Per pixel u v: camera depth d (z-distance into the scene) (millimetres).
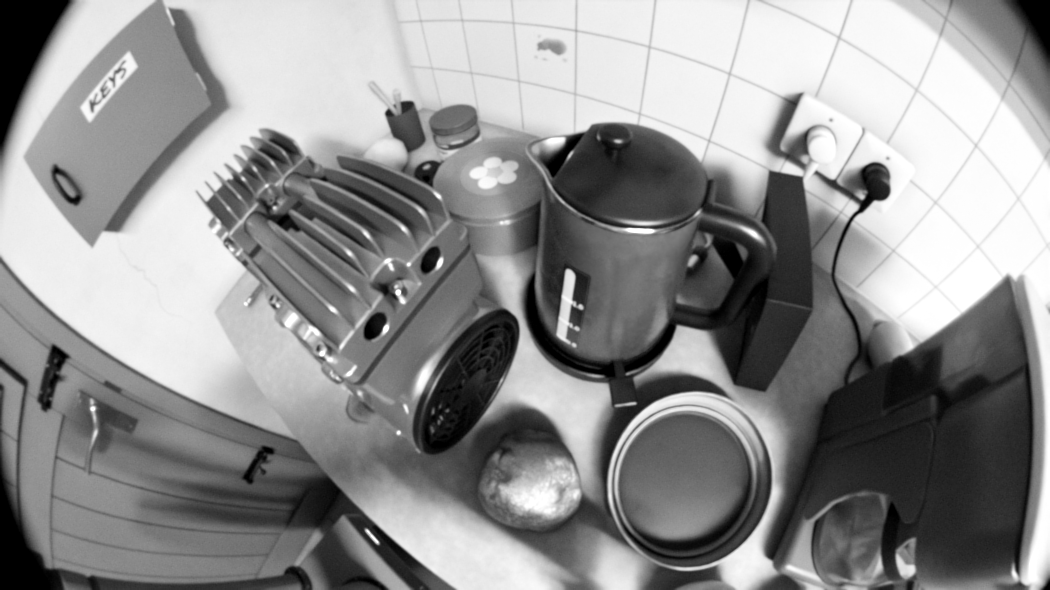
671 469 328
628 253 226
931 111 169
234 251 200
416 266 165
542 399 376
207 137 321
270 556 801
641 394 374
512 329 331
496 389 366
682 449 338
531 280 420
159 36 125
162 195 288
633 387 337
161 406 374
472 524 315
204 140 319
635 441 348
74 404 171
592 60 413
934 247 270
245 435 609
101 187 151
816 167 301
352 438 357
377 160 493
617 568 289
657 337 347
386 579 544
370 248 159
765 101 322
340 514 1070
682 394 337
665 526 302
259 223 190
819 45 222
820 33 210
